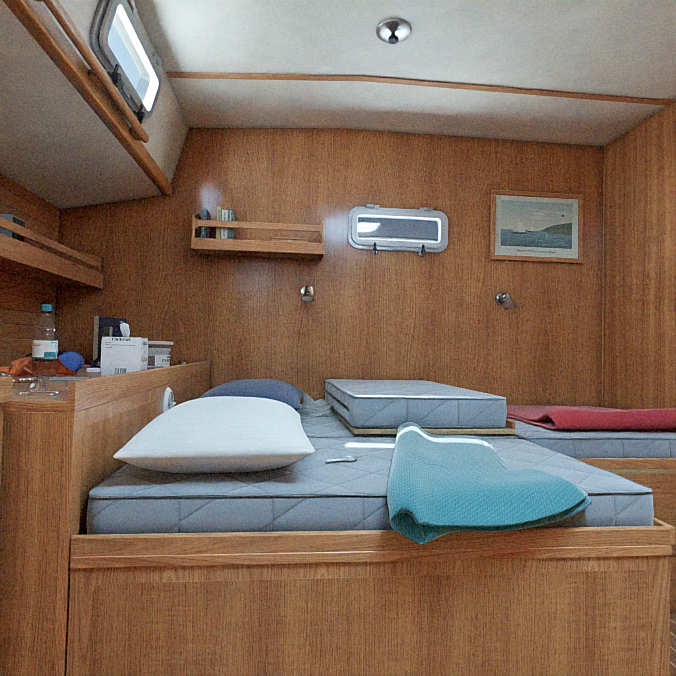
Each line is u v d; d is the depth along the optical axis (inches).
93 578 33.26
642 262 88.84
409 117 90.33
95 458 37.37
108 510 34.12
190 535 34.05
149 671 33.45
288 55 70.78
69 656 32.96
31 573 32.93
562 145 99.86
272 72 74.98
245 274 92.53
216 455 36.30
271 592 34.43
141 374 48.59
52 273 70.64
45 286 85.00
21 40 44.99
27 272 71.85
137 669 33.37
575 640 36.64
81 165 72.93
